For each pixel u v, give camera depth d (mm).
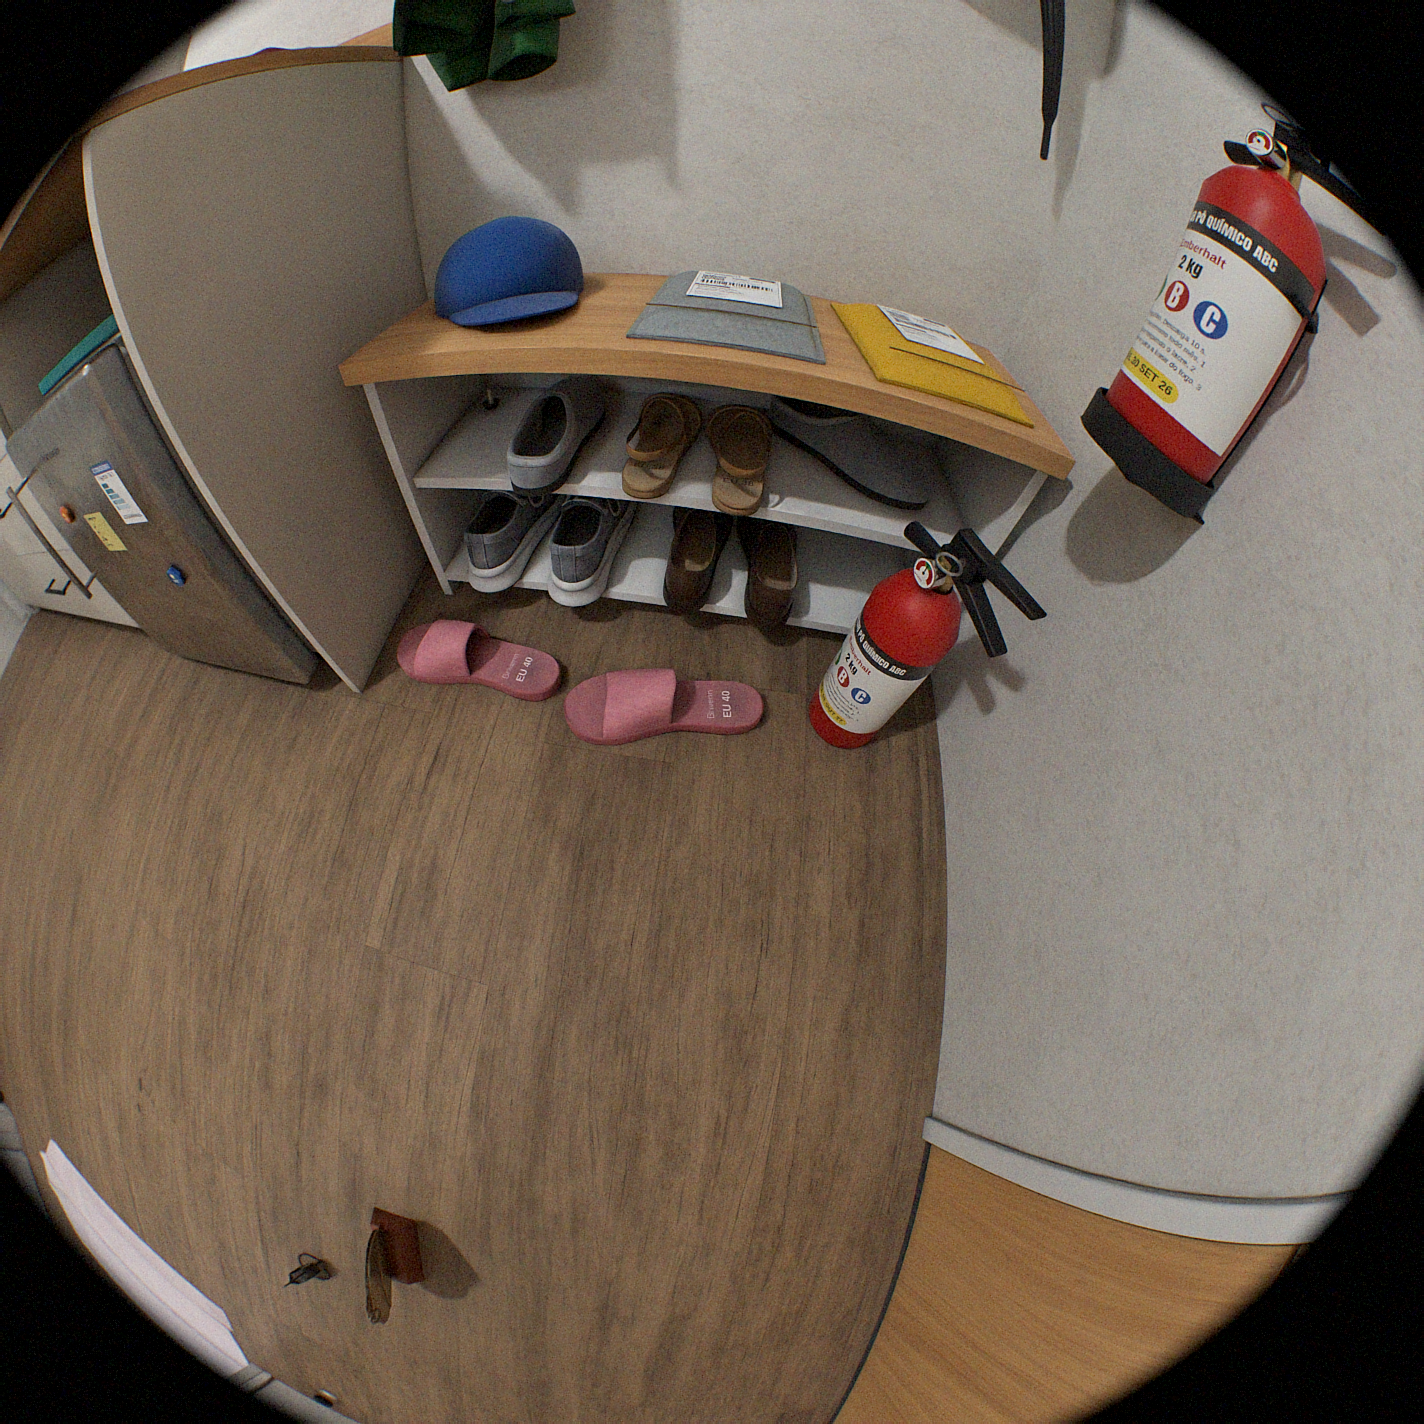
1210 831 224
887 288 510
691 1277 315
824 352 419
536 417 588
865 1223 360
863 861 623
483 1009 491
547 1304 267
